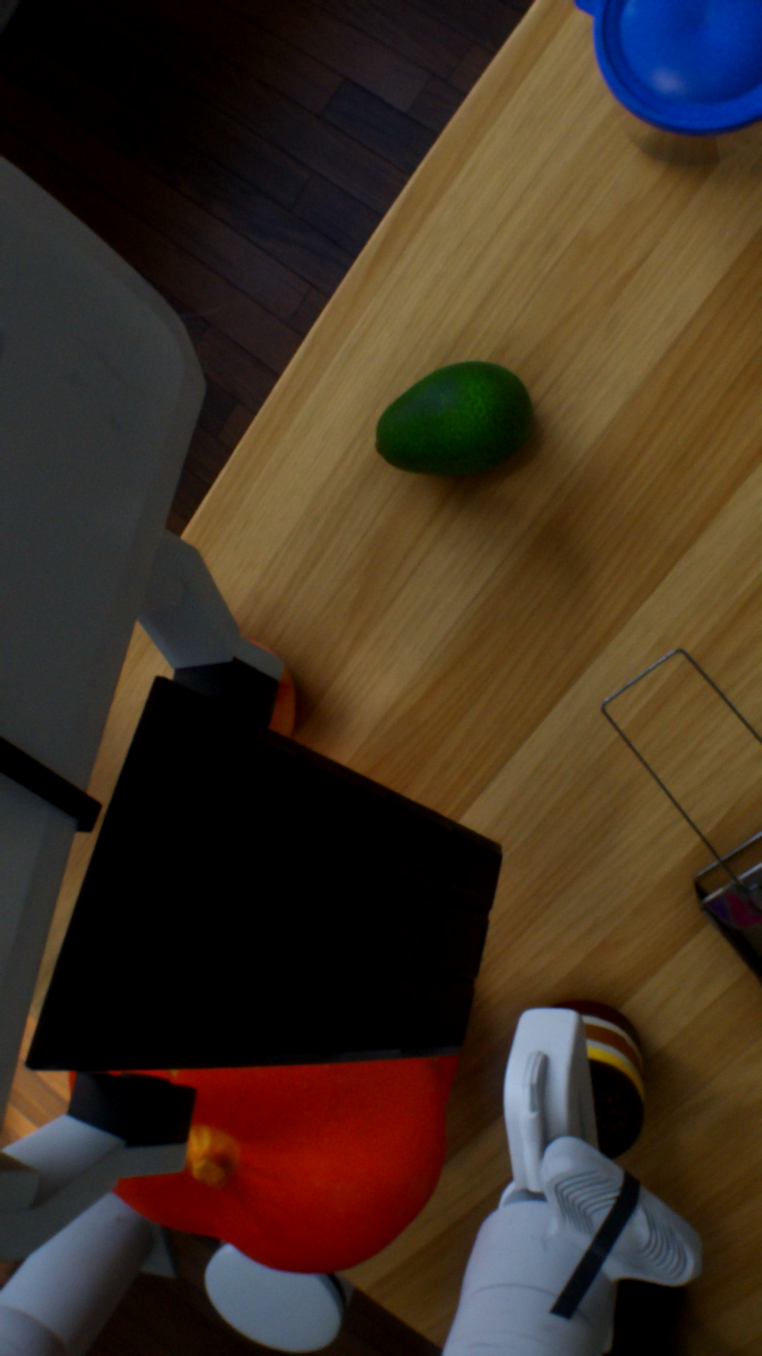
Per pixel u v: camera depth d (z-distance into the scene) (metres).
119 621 0.130
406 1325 1.736
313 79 1.332
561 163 0.484
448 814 0.573
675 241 0.476
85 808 0.119
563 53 0.472
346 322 0.534
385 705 0.572
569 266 0.494
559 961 0.571
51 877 0.114
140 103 1.414
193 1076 0.424
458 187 0.502
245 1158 0.426
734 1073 0.552
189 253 1.440
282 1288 1.243
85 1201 0.118
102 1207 0.686
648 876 0.545
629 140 0.472
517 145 0.488
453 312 0.516
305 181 1.366
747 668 0.507
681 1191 0.578
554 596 0.530
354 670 0.573
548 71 0.476
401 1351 1.756
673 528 0.504
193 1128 0.432
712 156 0.462
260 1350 1.872
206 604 0.157
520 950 0.577
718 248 0.470
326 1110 0.422
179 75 1.388
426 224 0.511
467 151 0.496
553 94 0.478
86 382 0.129
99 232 1.476
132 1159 0.127
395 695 0.569
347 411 0.544
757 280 0.468
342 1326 1.785
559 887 0.562
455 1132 0.617
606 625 0.524
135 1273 0.670
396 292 0.523
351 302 0.531
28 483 0.118
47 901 0.113
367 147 1.331
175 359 0.145
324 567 0.566
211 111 1.385
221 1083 0.419
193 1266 1.868
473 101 0.490
